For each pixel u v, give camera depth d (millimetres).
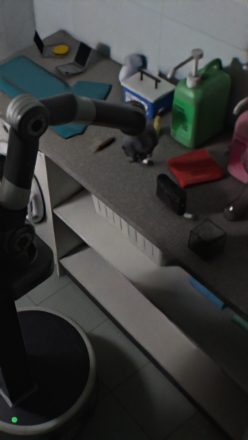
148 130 1753
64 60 2572
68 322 2373
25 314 2441
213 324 1976
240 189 1842
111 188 1955
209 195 1849
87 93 2347
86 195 2527
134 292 2562
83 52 2469
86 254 2765
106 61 2502
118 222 2280
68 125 2215
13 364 1984
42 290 2841
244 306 1548
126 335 2567
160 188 1847
